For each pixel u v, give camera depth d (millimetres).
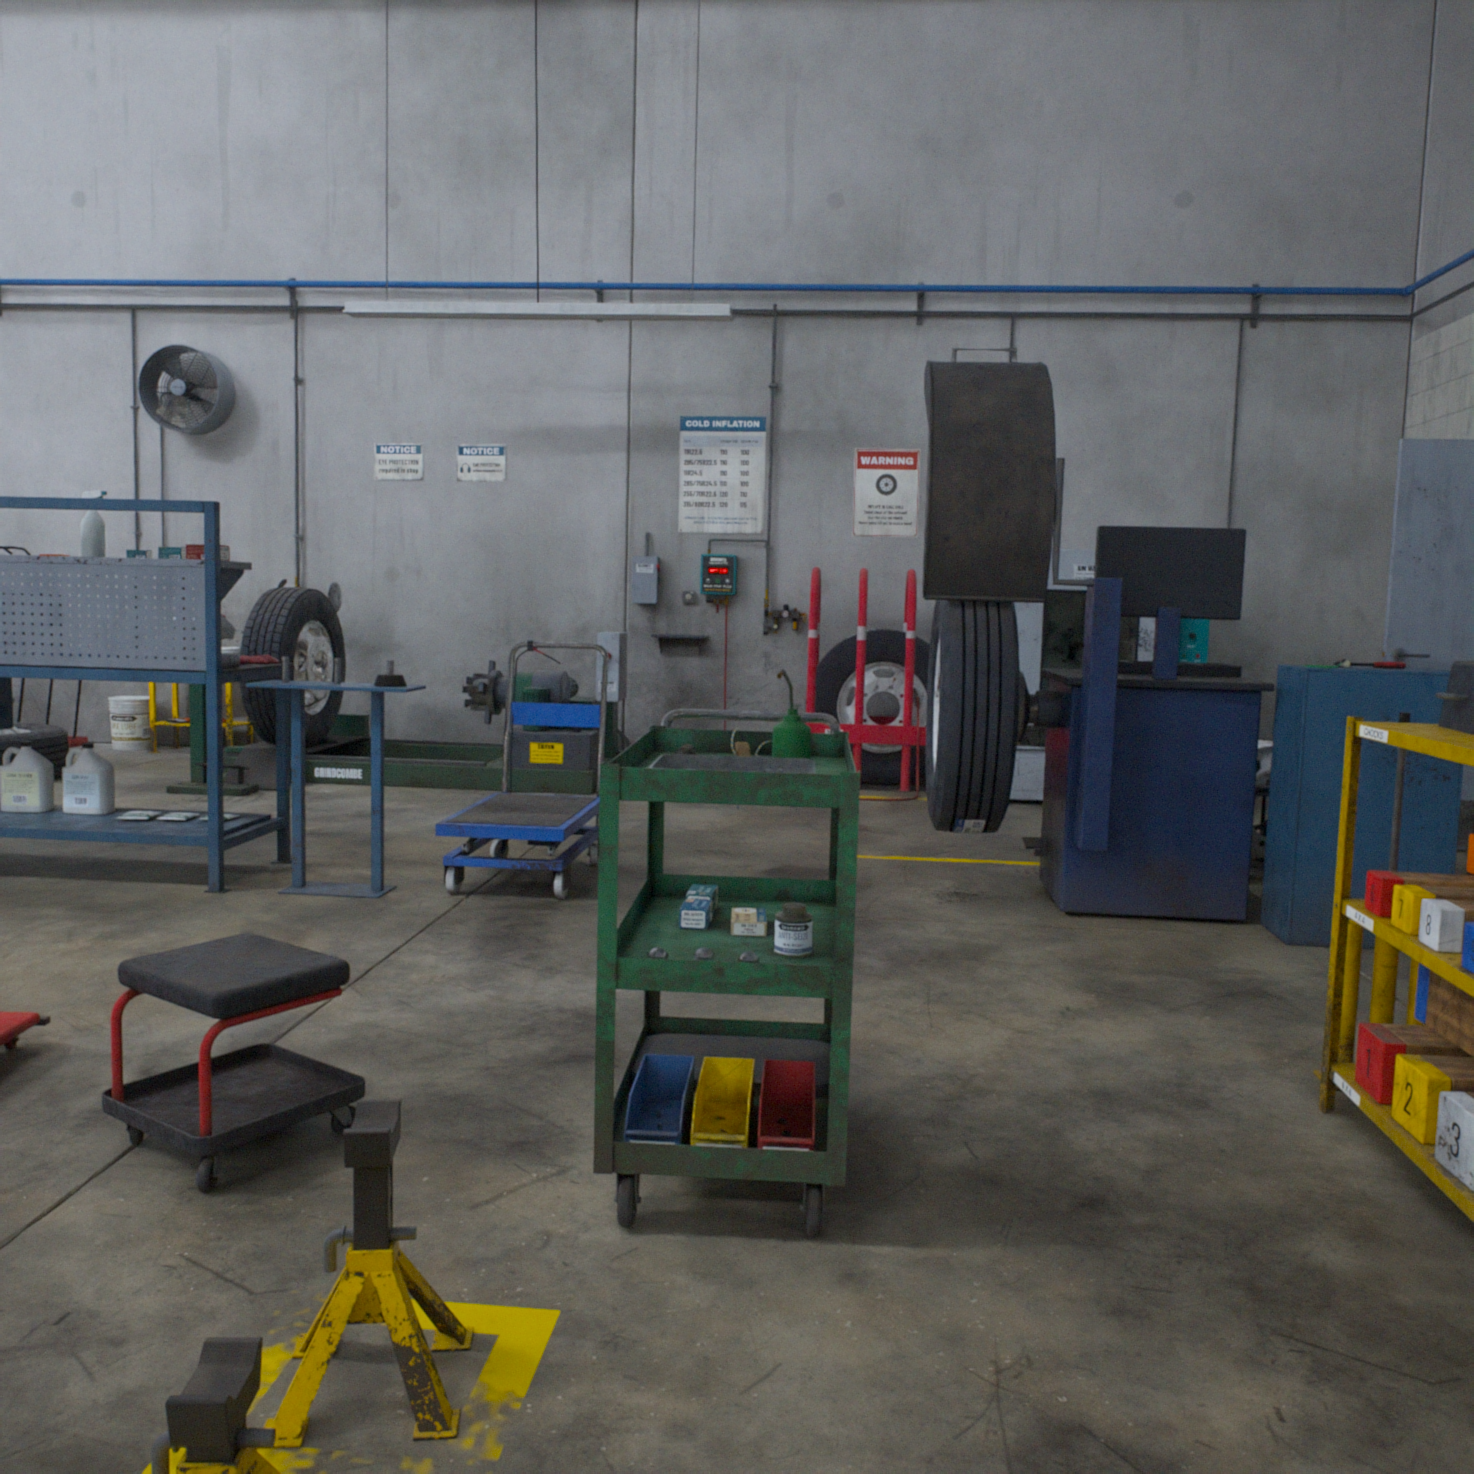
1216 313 8388
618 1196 2352
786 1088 2631
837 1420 1838
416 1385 1797
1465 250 8260
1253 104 8290
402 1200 2466
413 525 9035
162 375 9092
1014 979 4050
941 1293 2186
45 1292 2113
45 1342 1974
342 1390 1876
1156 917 4926
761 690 8928
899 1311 2127
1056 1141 2824
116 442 9168
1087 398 8552
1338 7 8191
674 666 8965
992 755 4647
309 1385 1781
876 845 6242
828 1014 3001
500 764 7936
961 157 8479
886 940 4478
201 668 4831
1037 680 7559
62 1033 3328
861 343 8647
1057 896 4960
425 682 9134
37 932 4280
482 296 8841
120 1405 1827
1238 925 4835
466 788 7651
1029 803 7728
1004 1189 2584
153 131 8935
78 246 9058
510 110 8707
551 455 8903
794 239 8622
